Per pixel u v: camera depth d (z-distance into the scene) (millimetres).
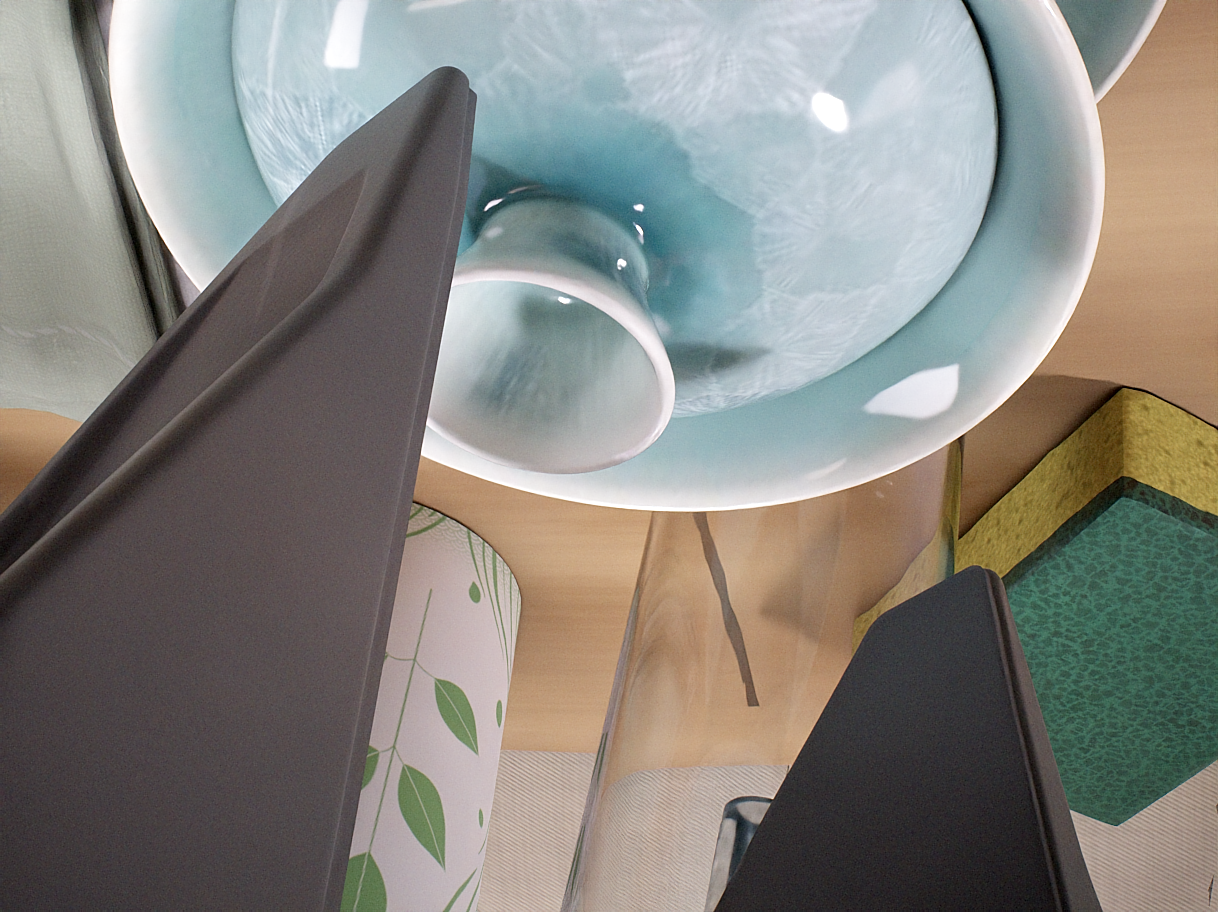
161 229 188
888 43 154
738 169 156
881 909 138
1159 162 251
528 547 344
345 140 129
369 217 107
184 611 75
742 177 157
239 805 71
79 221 285
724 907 149
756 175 157
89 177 273
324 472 88
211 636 75
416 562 331
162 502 78
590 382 163
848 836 145
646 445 157
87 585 71
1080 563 277
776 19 151
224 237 192
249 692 75
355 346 96
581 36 152
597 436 161
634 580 344
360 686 81
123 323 295
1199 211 256
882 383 189
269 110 172
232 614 77
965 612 152
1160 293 268
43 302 302
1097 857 353
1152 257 263
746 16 151
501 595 342
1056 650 293
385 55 159
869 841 143
